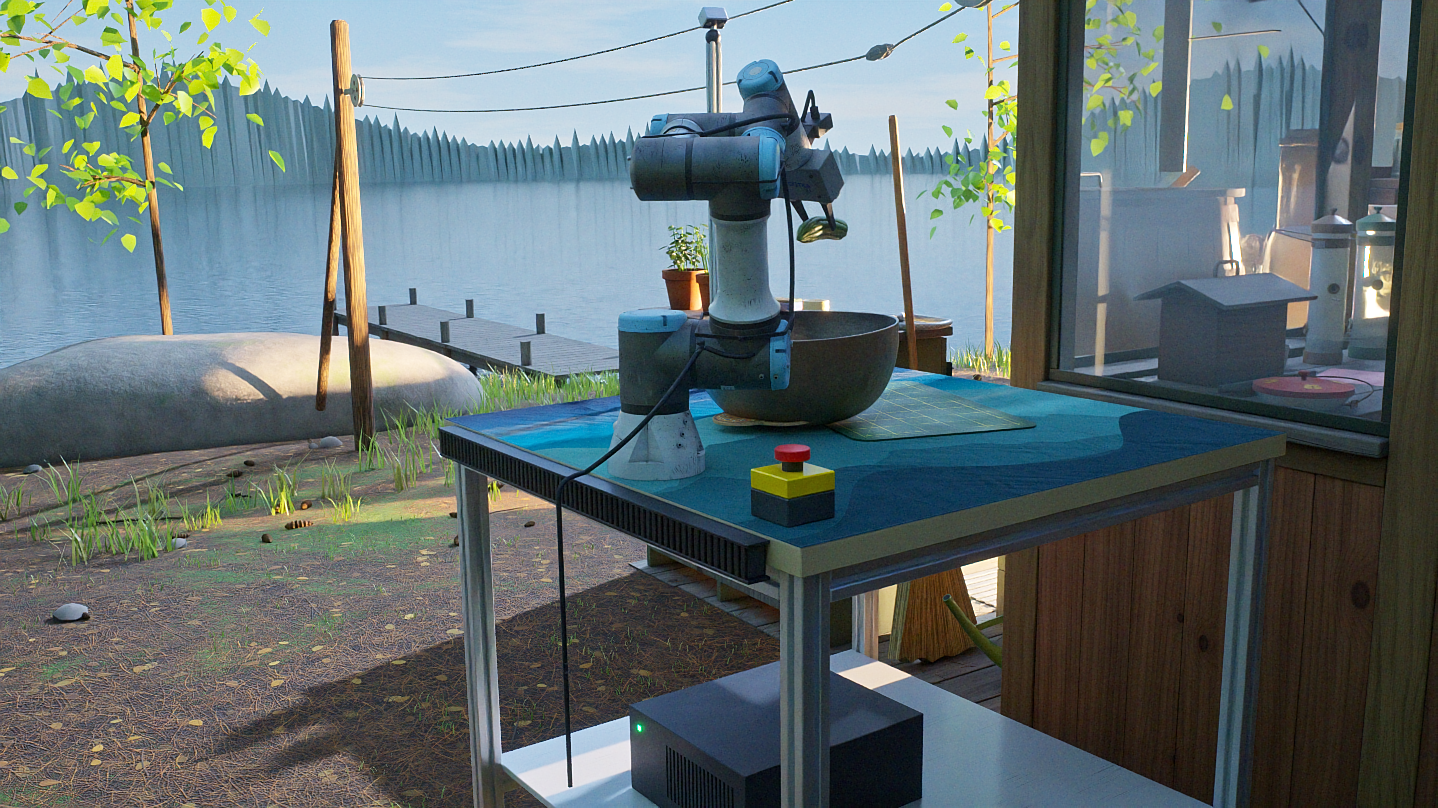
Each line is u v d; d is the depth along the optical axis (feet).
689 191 4.934
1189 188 10.285
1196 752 7.369
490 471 6.036
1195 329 7.815
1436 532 6.020
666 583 12.463
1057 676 8.241
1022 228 8.051
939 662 10.329
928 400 6.933
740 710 6.535
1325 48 9.561
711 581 12.471
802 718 4.470
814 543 4.356
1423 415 6.013
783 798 4.618
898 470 5.385
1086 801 6.480
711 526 4.619
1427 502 6.042
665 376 5.263
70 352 22.567
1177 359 7.952
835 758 6.135
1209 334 7.734
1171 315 7.953
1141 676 7.655
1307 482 6.584
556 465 5.615
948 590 10.391
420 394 25.043
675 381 5.118
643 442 5.292
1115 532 7.706
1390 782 6.350
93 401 21.728
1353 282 9.809
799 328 6.937
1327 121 9.676
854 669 8.261
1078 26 7.771
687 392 5.369
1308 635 6.674
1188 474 5.577
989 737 7.237
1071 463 5.462
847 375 5.979
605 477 5.340
